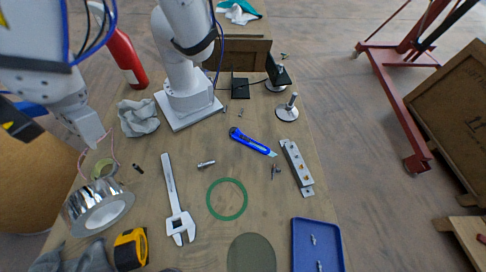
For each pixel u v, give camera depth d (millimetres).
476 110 1163
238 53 1177
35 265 358
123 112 596
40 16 203
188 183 481
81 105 338
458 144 1252
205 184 480
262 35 1078
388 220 1165
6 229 910
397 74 1962
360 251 1069
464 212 1202
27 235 1076
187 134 564
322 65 2018
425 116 1460
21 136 259
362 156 1411
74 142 1422
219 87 680
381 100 1745
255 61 1206
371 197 1242
